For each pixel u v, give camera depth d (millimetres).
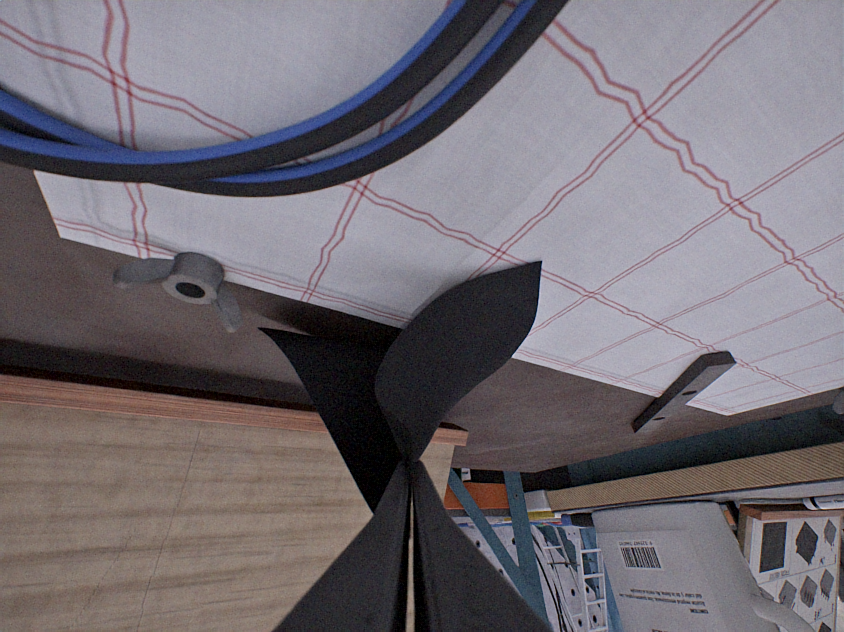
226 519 197
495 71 68
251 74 72
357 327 160
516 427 323
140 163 76
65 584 165
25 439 159
